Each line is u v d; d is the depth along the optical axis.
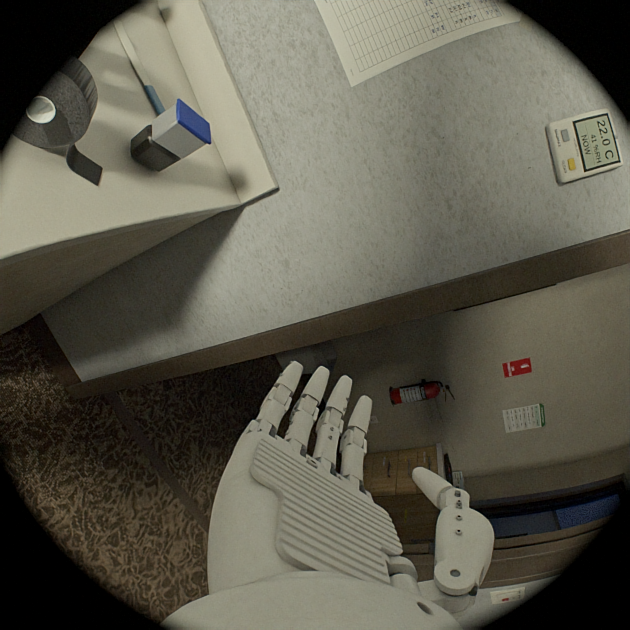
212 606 0.051
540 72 0.359
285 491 0.106
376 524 0.121
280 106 0.465
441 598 0.094
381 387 2.251
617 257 0.410
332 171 0.485
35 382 0.843
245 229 0.561
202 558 1.184
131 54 0.343
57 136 0.217
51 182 0.233
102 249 0.378
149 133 0.304
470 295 0.493
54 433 0.852
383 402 2.298
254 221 0.551
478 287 0.485
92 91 0.204
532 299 1.748
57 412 0.880
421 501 1.916
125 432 1.074
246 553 0.078
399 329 2.039
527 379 1.941
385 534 0.118
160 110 0.373
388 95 0.423
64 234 0.238
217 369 1.610
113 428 1.037
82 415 0.951
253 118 0.482
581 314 1.699
